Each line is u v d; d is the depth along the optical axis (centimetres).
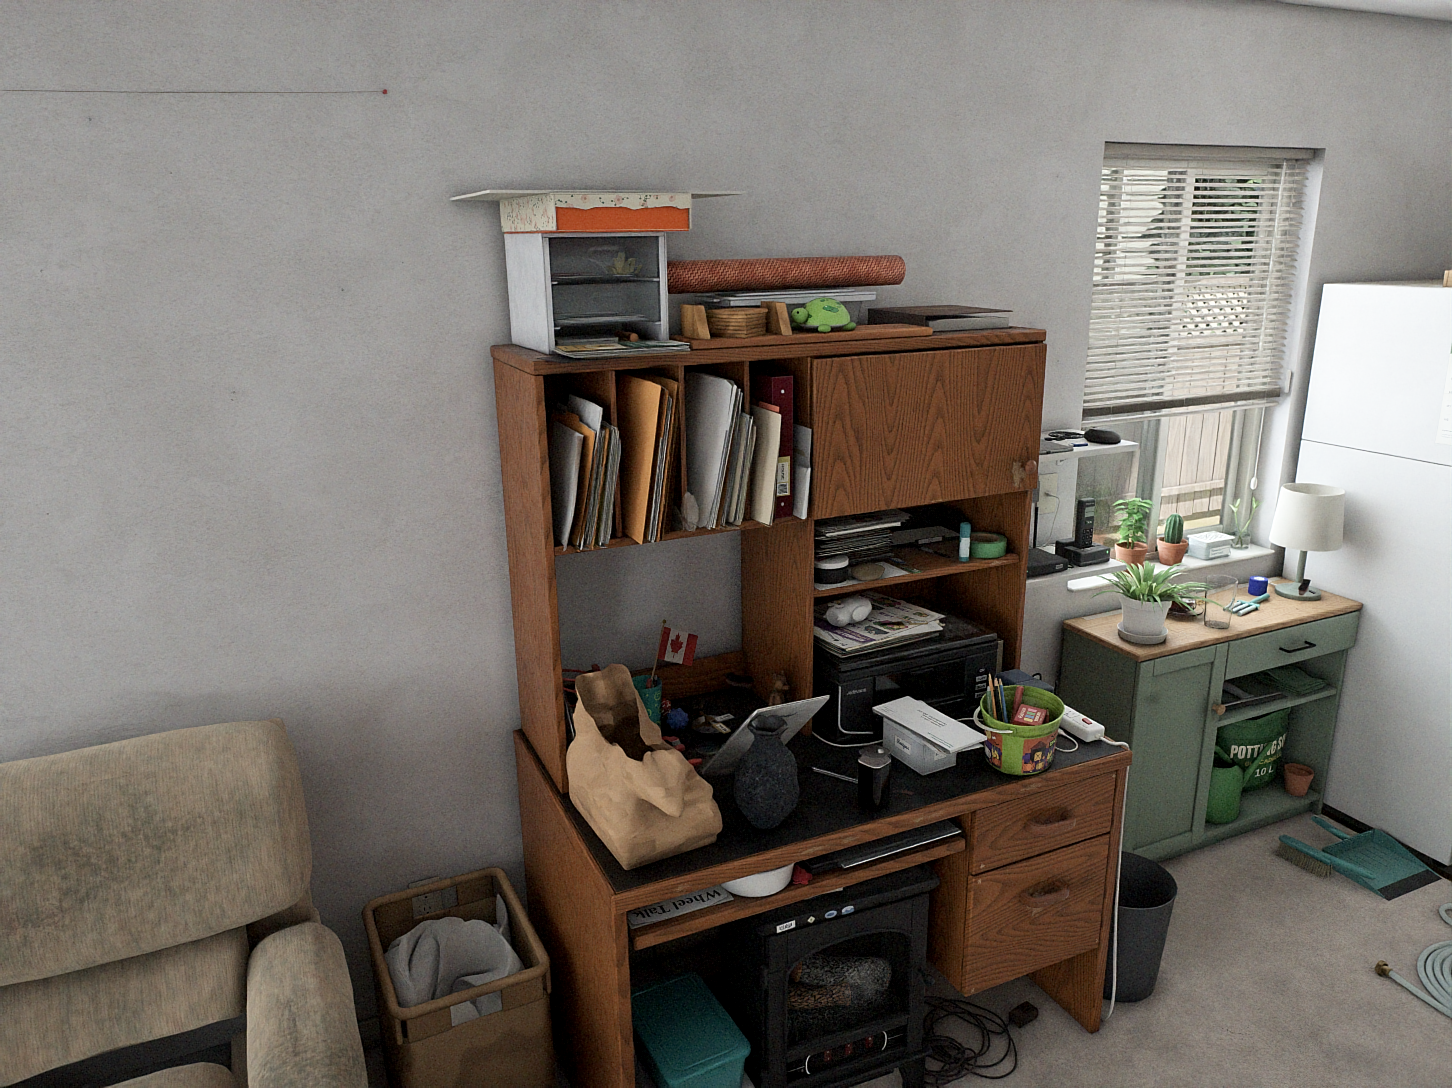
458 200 209.3
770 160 235.3
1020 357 232.7
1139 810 299.7
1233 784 318.3
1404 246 333.8
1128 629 292.3
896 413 222.3
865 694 232.3
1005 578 257.3
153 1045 226.3
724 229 234.8
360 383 210.1
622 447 209.9
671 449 198.7
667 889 183.7
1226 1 278.7
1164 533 326.9
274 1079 166.1
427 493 221.4
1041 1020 253.7
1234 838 328.4
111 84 180.5
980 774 219.0
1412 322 295.2
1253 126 293.9
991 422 233.8
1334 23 297.1
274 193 195.2
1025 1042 246.9
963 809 209.9
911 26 241.7
